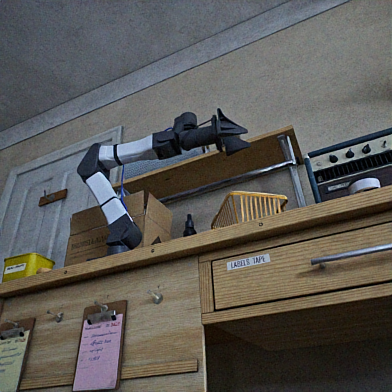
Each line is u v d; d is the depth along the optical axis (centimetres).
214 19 186.2
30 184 214.8
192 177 141.6
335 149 93.6
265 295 60.2
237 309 61.5
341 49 159.6
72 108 231.3
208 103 180.7
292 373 104.1
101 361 66.8
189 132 102.2
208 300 64.6
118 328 69.0
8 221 205.4
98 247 110.8
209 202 148.8
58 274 79.6
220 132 95.8
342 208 58.6
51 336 76.2
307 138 143.5
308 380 101.5
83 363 68.3
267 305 59.6
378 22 158.1
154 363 63.1
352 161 90.0
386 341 98.1
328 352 102.8
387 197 56.3
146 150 103.8
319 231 62.1
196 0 177.1
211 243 66.4
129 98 214.7
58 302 80.2
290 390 102.2
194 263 69.8
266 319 65.6
